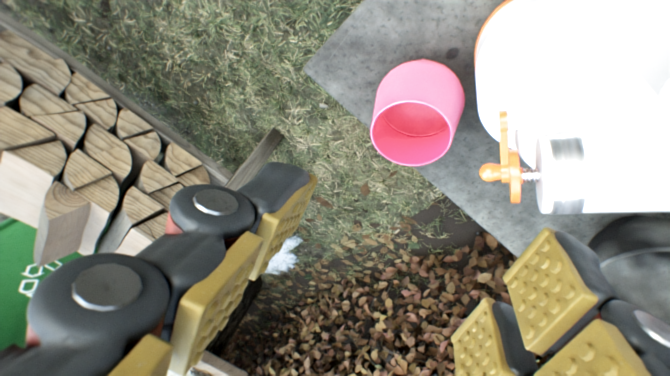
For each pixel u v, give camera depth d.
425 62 0.295
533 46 0.247
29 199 0.760
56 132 0.715
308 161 1.128
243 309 1.559
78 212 0.700
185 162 0.873
